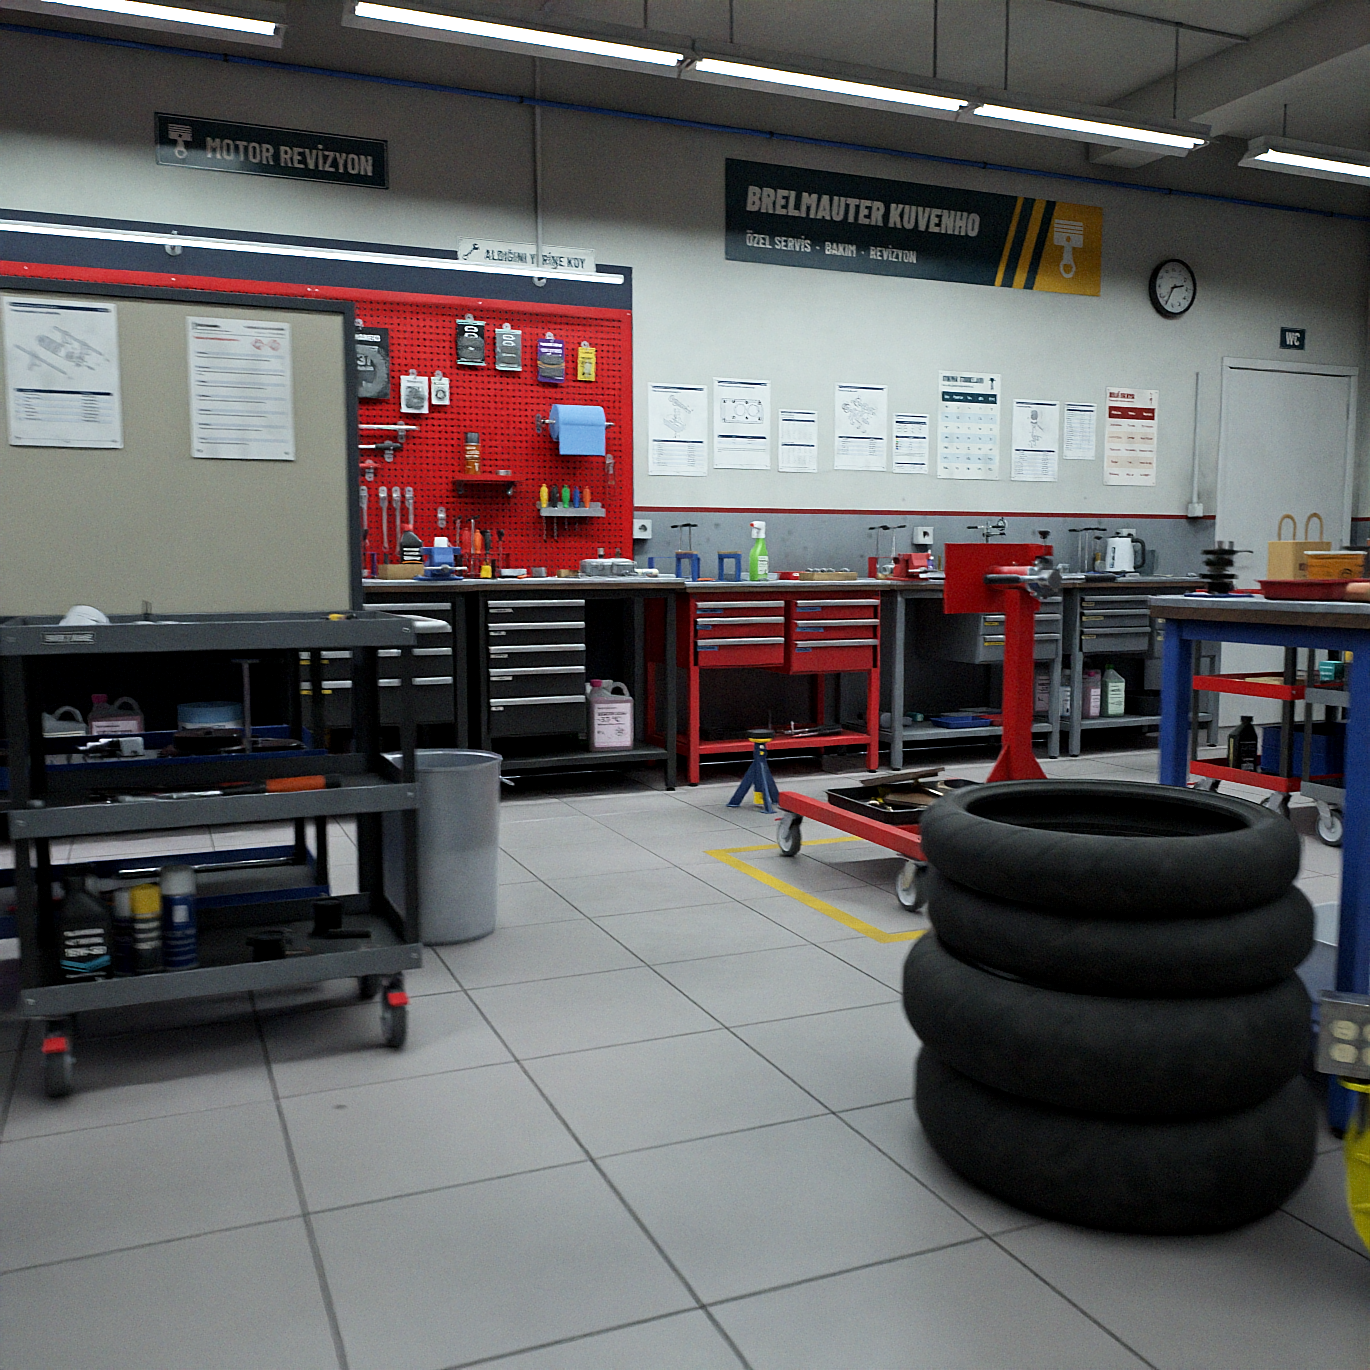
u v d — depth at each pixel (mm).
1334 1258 1784
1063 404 6795
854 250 6227
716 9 5428
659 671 6034
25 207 4851
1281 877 1832
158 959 2436
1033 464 6752
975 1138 1929
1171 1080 1769
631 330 5790
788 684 6308
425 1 4314
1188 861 1769
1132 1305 1673
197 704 5076
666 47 4634
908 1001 2050
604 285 5758
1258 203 7133
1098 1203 1820
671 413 5936
